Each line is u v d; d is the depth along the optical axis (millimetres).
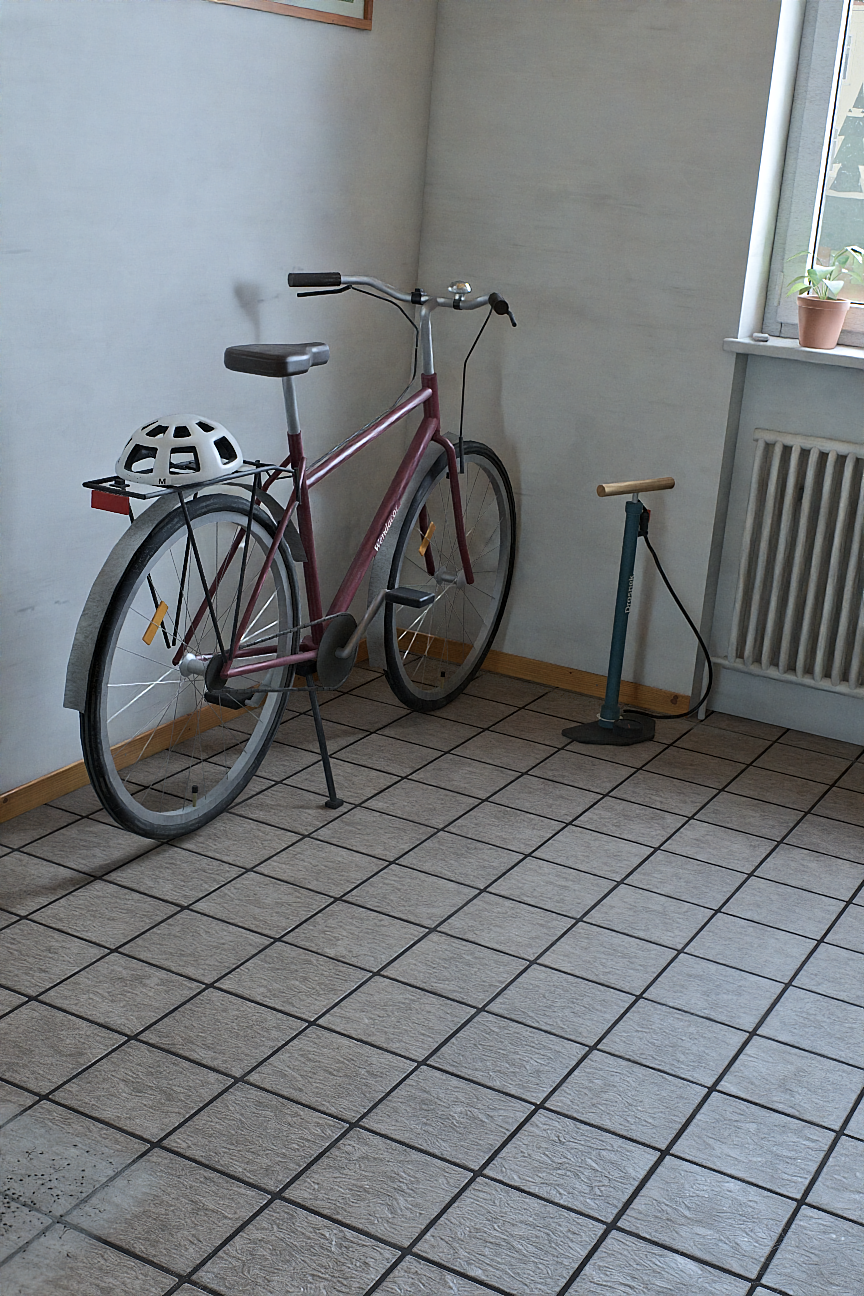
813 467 3956
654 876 3316
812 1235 2242
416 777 3727
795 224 4011
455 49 4171
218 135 3488
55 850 3214
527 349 4261
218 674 3179
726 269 3963
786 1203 2306
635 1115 2487
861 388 3971
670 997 2845
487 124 4175
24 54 2945
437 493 4486
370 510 4404
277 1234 2155
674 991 2866
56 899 3018
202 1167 2280
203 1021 2649
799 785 3868
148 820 3136
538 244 4181
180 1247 2115
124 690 3604
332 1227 2178
